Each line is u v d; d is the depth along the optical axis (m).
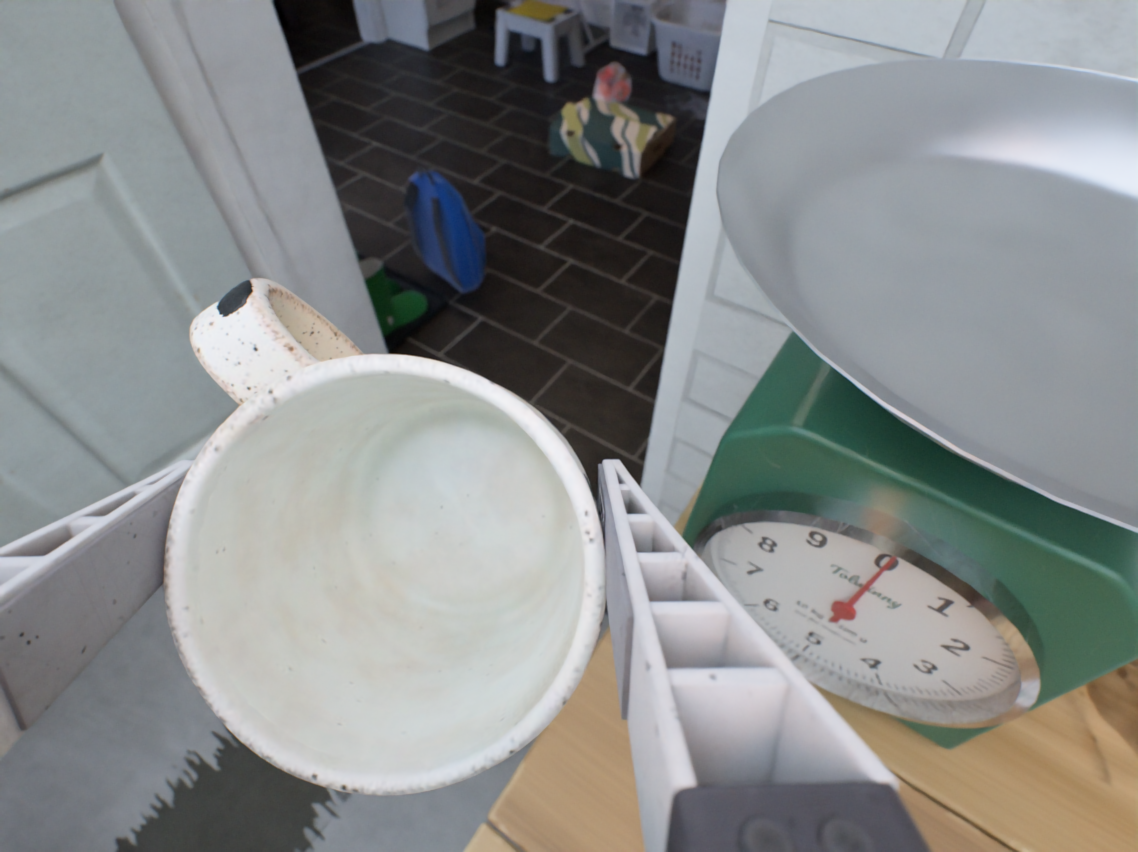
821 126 0.269
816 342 0.167
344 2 3.601
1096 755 0.355
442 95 2.850
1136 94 0.270
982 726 0.291
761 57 0.414
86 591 0.100
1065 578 0.220
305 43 3.215
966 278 0.250
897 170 0.285
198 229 1.025
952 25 0.347
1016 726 0.364
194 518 0.120
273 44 1.036
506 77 2.979
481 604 0.200
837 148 0.274
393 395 0.158
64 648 0.096
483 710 0.136
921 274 0.251
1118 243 0.264
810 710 0.069
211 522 0.126
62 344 0.956
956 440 0.146
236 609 0.133
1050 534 0.218
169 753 1.135
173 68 0.929
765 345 0.577
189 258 1.038
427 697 0.151
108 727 1.161
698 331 0.614
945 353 0.222
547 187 2.363
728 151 0.230
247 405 0.117
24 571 0.092
